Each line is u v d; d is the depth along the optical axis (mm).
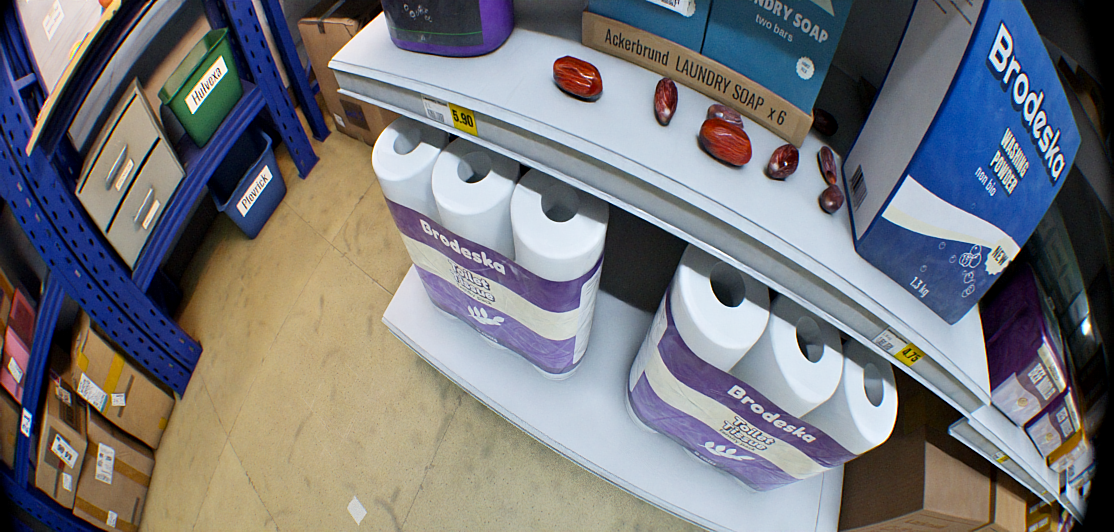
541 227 342
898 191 159
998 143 71
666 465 502
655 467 502
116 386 385
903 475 280
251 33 682
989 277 113
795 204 238
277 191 989
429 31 314
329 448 659
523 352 543
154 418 542
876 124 194
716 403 350
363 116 997
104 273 338
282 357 756
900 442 313
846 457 255
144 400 502
